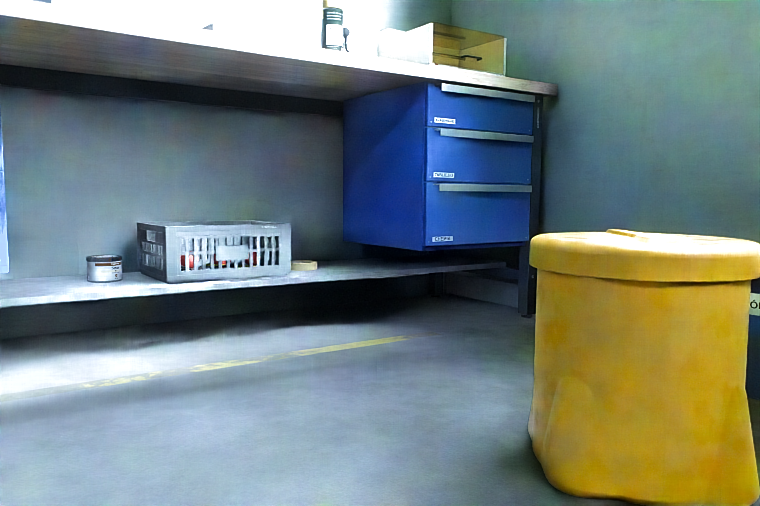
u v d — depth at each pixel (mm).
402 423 1284
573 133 2352
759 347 1443
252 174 2420
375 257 2770
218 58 1745
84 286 1784
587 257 945
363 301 2746
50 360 1750
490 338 2056
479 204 2208
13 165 1983
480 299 2804
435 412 1350
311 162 2557
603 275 931
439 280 2869
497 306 2653
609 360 948
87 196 2106
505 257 2672
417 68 1968
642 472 942
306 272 2142
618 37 2180
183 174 2274
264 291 2481
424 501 960
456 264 2433
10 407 1371
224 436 1209
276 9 2421
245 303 2441
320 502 954
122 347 1899
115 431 1233
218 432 1229
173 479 1029
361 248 2726
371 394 1467
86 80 2000
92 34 1505
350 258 2698
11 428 1250
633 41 2133
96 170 2114
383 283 2799
